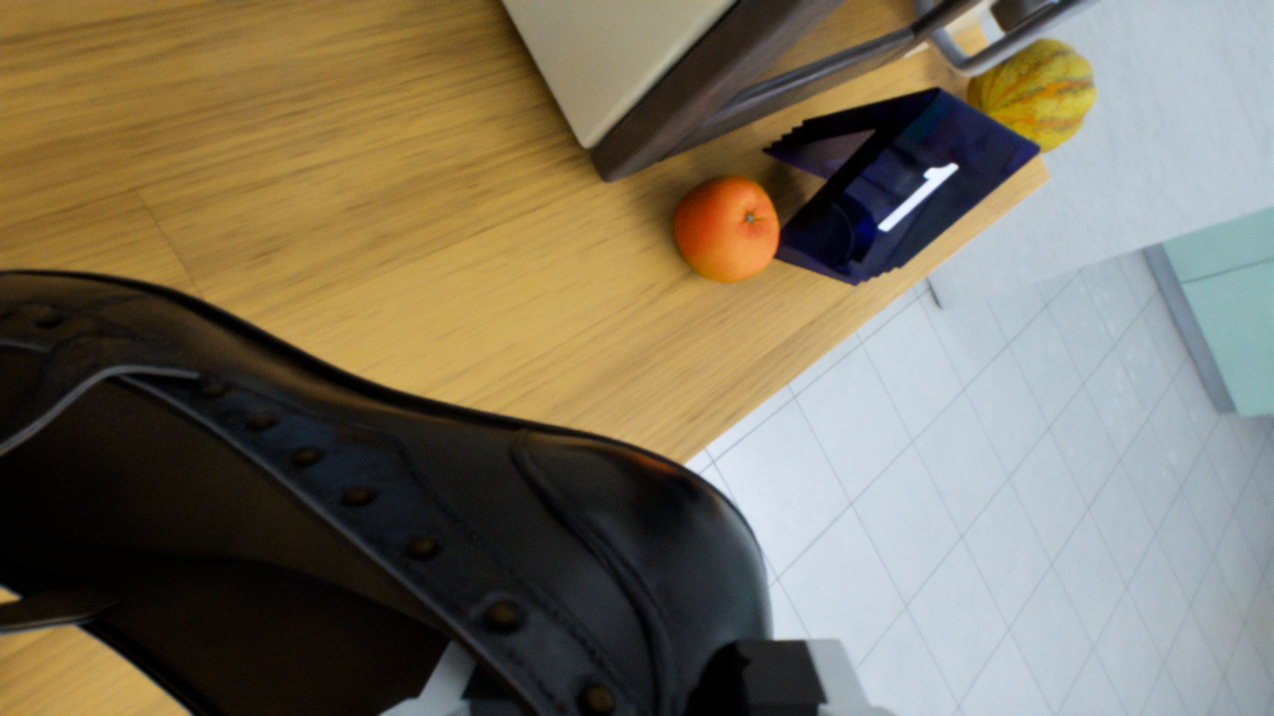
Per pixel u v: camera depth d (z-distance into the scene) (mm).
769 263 471
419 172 356
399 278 341
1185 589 2506
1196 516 2650
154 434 189
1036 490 2146
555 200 394
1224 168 1447
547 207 391
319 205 328
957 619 1856
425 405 148
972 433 2034
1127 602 2295
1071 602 2134
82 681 255
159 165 298
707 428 420
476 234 366
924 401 1949
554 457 121
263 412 126
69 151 282
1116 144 1570
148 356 136
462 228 363
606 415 386
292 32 336
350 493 105
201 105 310
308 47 339
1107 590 2247
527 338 370
